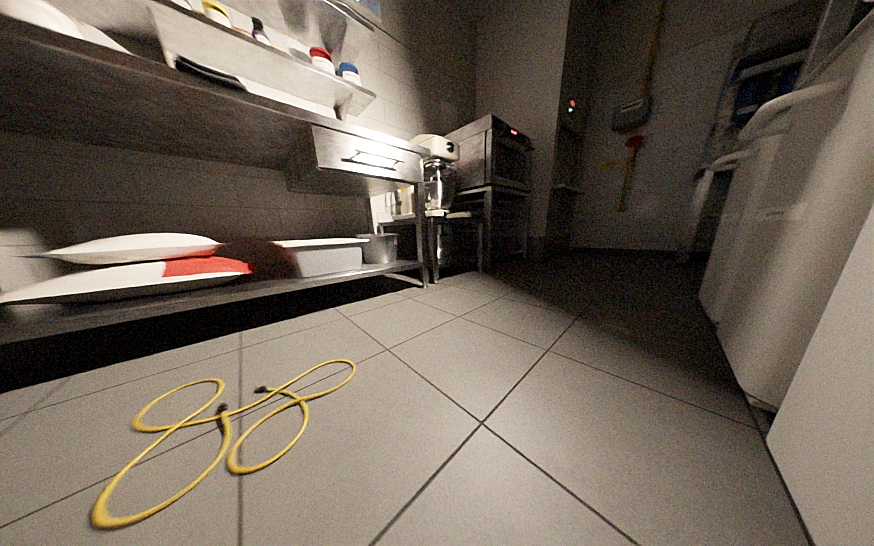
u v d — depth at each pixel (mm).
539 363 486
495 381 433
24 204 686
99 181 768
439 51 1646
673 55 1585
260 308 896
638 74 1729
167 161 862
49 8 384
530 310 794
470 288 1106
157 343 626
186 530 227
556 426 332
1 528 232
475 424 340
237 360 530
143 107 535
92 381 468
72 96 487
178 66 449
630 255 2012
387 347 570
